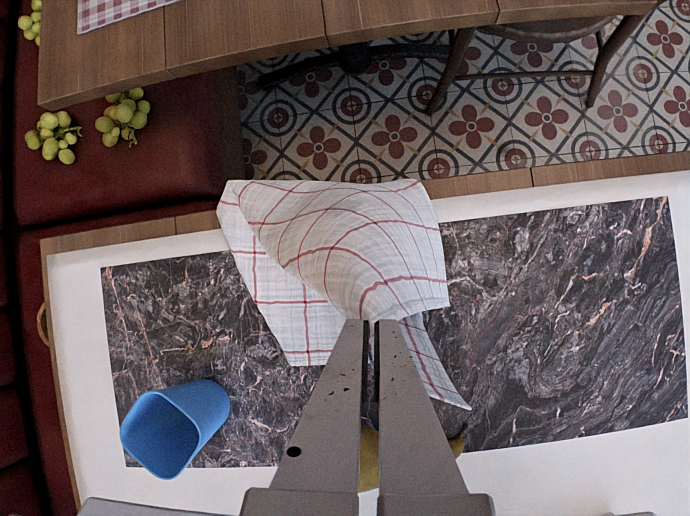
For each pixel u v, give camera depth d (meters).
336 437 0.131
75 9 0.489
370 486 0.370
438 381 0.224
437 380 0.225
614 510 0.391
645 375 0.393
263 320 0.443
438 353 0.420
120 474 0.460
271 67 1.235
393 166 1.182
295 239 0.330
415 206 0.397
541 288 0.409
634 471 0.391
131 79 0.477
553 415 0.403
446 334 0.419
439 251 0.400
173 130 0.777
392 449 0.126
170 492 0.451
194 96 0.792
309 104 1.217
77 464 0.467
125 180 0.785
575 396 0.401
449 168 1.163
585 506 0.396
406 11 0.435
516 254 0.413
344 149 1.201
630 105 1.103
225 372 0.446
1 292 0.794
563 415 0.402
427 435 0.131
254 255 0.438
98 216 0.853
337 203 0.340
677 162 0.395
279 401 0.438
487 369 0.413
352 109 1.201
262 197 0.429
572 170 0.410
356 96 1.201
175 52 0.467
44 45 0.493
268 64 1.237
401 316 0.216
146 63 0.471
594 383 0.399
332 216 0.315
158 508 0.091
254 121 1.236
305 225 0.333
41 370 0.798
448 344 0.419
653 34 1.097
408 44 1.109
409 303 0.244
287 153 1.221
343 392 0.149
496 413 0.411
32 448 0.894
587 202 0.407
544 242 0.410
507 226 0.415
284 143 1.223
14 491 0.736
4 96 0.846
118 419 0.461
